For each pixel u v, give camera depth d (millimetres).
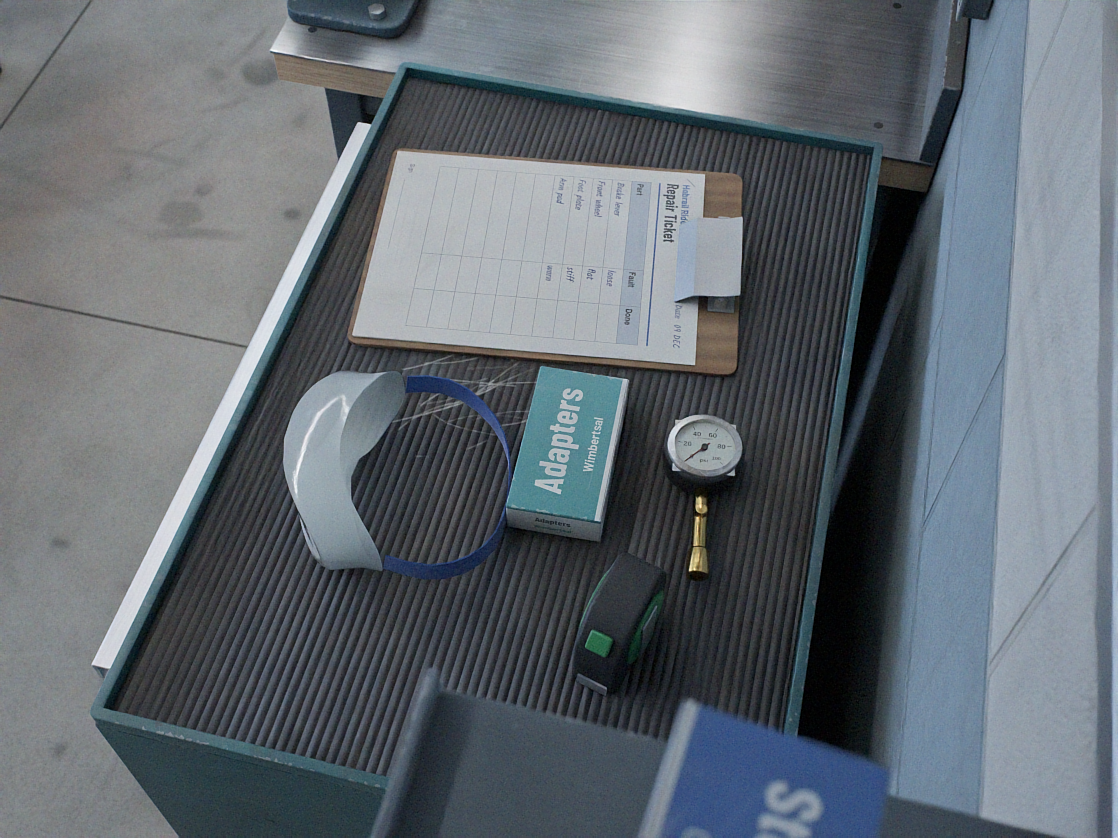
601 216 1130
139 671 889
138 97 2619
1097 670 395
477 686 884
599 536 941
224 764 875
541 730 419
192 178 2490
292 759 844
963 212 1017
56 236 2401
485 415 994
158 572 921
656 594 857
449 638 904
